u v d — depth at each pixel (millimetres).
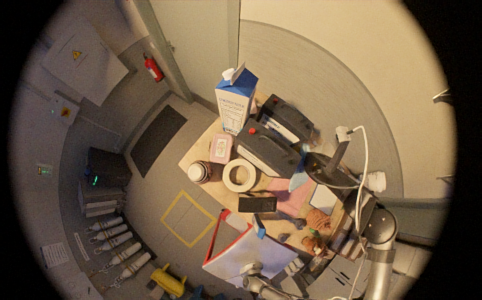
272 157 214
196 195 1154
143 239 893
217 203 1131
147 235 930
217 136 358
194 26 295
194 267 822
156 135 1369
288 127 253
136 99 1038
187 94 1292
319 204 306
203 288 647
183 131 1381
